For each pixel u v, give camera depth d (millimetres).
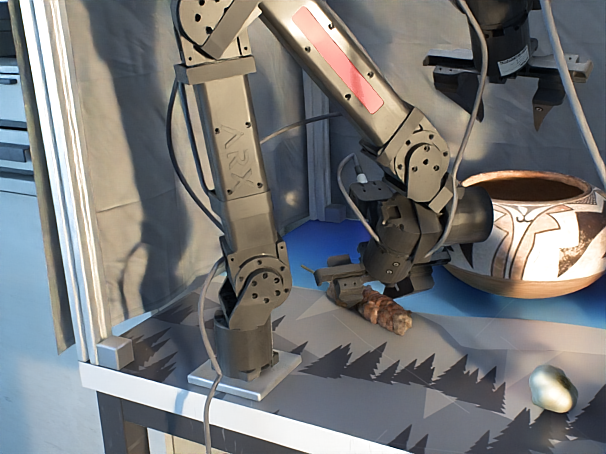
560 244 852
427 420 692
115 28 837
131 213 901
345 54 679
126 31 848
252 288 718
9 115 1234
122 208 891
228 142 677
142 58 872
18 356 1446
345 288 831
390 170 732
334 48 676
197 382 766
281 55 1186
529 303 932
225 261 762
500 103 1127
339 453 686
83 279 783
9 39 1424
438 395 733
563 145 1097
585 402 713
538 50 1062
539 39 1057
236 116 673
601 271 892
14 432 1537
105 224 875
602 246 869
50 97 721
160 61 901
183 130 987
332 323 897
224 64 652
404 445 656
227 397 744
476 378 761
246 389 739
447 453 643
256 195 700
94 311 801
